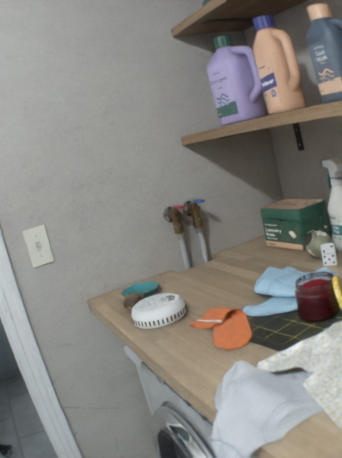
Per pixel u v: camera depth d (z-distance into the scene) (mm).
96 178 1352
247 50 1207
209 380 737
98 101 1335
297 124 1431
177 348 891
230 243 1556
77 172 1327
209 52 1473
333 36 889
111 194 1374
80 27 1290
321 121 1331
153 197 1430
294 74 1025
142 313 1030
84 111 1320
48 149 1287
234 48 1249
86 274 1360
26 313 1281
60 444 1343
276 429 552
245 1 1120
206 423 939
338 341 677
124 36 1350
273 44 1039
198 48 1456
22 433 2423
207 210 1510
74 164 1322
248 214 1577
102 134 1349
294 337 798
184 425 1032
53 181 1300
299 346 722
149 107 1402
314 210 1299
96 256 1369
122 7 1337
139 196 1411
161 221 1447
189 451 973
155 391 1263
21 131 1250
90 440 1399
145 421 1475
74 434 1375
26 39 1227
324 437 504
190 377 763
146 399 1406
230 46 1278
